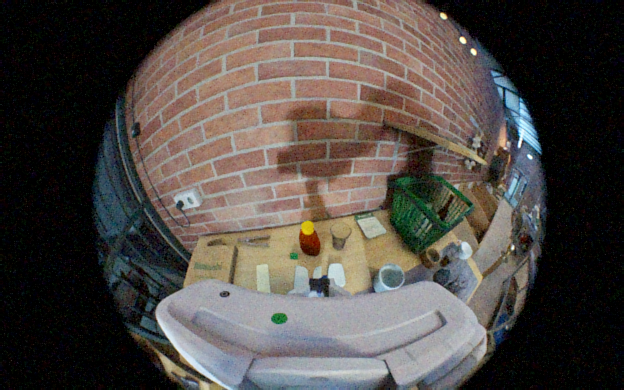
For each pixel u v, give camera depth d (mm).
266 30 128
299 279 415
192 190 380
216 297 56
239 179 447
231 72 204
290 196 551
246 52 171
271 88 283
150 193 299
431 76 260
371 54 232
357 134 440
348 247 530
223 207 502
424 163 583
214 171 396
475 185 899
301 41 189
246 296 68
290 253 496
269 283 403
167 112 170
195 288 53
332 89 320
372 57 241
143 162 200
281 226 646
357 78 300
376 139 460
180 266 761
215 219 527
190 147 304
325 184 549
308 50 216
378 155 510
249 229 614
